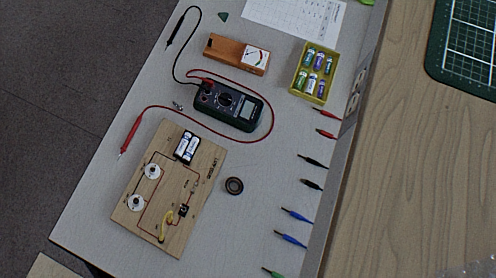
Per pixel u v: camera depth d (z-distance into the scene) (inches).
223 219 34.36
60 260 65.06
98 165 36.76
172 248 32.95
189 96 39.79
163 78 40.78
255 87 40.10
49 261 33.12
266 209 34.66
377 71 22.37
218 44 42.13
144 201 34.74
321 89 39.30
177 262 32.88
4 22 87.26
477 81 21.85
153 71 41.18
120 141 37.78
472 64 22.34
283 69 40.97
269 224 34.09
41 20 87.30
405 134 20.65
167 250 32.89
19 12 88.43
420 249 18.13
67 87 79.60
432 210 18.90
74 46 84.02
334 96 39.46
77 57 82.76
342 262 17.95
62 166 72.24
